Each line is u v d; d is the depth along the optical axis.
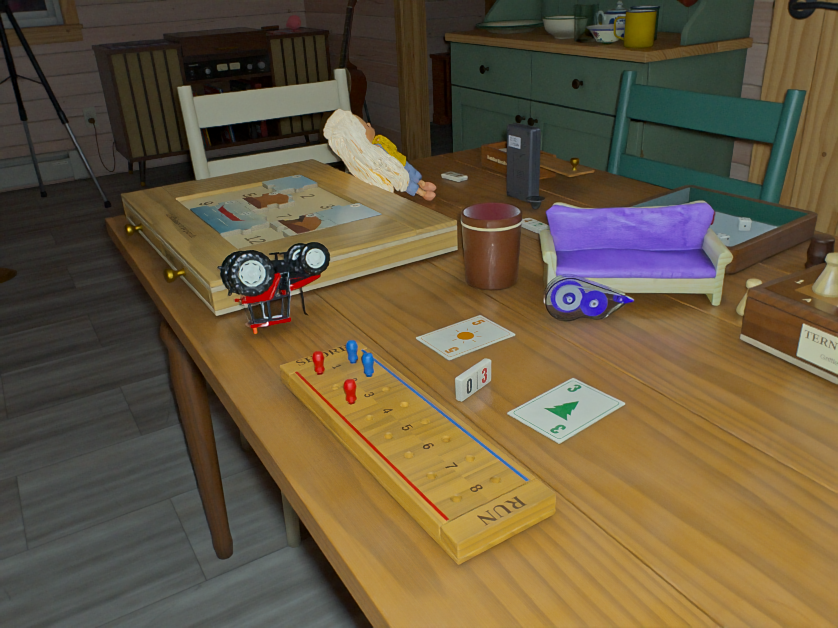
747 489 0.554
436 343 0.784
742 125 1.254
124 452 1.893
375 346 0.788
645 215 0.869
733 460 0.586
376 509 0.553
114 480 1.790
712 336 0.775
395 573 0.494
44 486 1.781
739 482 0.562
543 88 2.364
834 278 0.702
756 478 0.565
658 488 0.560
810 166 1.839
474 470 0.555
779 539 0.506
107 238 3.451
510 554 0.505
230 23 4.612
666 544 0.507
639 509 0.540
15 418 2.064
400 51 3.877
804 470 0.571
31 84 4.175
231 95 1.565
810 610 0.451
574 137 2.309
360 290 0.926
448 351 0.767
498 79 2.553
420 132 4.067
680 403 0.664
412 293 0.910
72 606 1.436
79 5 4.163
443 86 5.319
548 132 2.409
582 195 1.248
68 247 3.360
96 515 1.676
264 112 1.605
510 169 1.234
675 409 0.655
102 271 3.066
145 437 1.951
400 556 0.508
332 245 0.940
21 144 4.255
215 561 1.529
